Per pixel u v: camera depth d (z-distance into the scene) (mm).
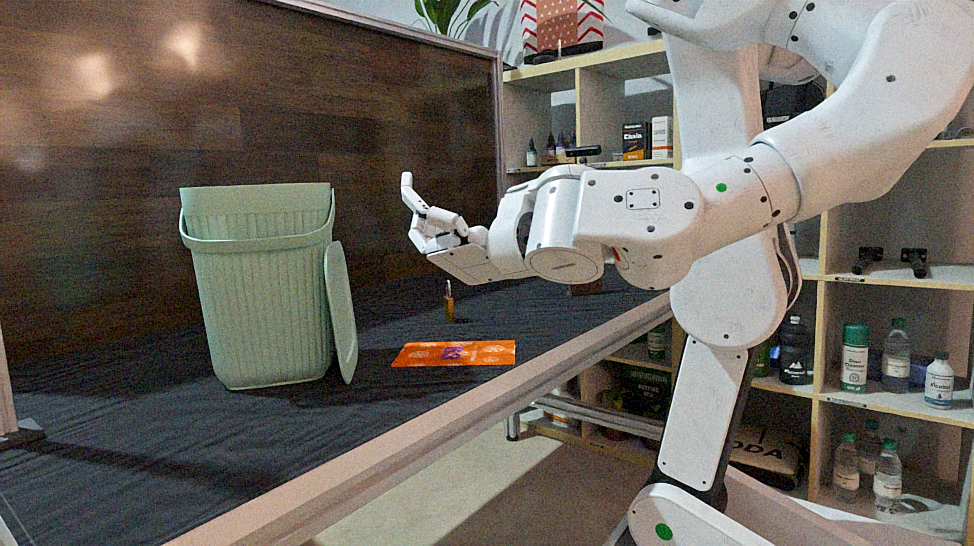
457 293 1436
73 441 644
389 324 1138
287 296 771
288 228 755
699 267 791
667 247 442
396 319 1179
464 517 1677
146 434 655
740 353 823
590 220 464
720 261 772
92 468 577
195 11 1179
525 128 2257
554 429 2165
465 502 1756
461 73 1871
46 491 535
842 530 898
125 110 1085
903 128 431
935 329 1739
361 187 1559
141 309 1128
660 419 2028
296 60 1375
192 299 1207
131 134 1096
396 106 1647
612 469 1918
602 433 2075
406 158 1691
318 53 1424
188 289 1199
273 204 743
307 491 552
